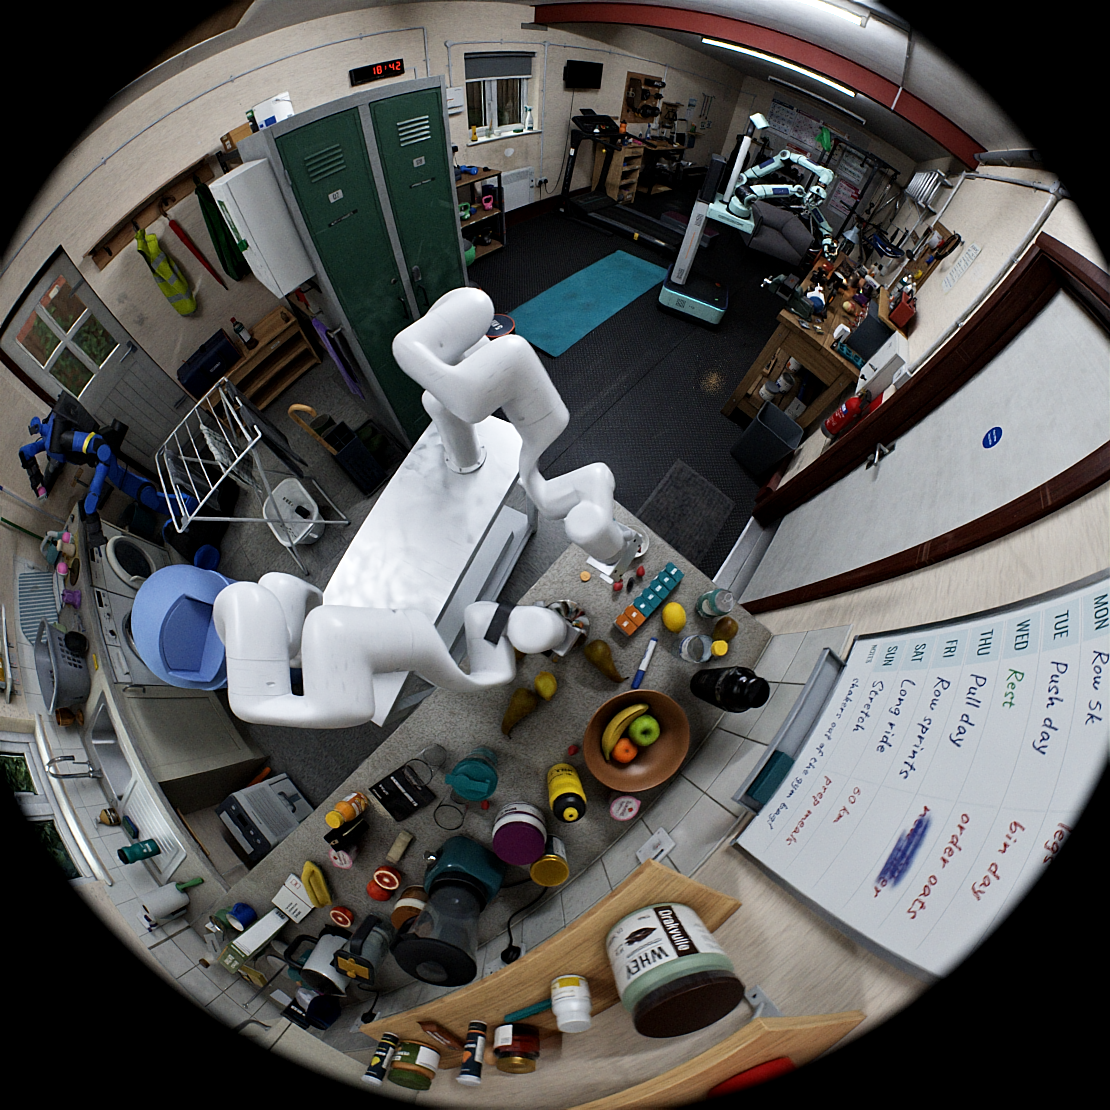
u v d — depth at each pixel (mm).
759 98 2813
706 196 1642
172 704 939
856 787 288
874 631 498
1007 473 355
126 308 889
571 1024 124
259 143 393
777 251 2712
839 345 1346
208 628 846
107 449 755
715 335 2554
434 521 957
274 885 479
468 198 2471
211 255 1213
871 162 2481
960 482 521
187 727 932
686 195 3901
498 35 1061
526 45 1250
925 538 584
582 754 743
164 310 1158
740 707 594
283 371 2203
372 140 596
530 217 3157
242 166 473
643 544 923
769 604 997
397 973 402
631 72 1936
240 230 569
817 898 185
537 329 2432
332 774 1355
